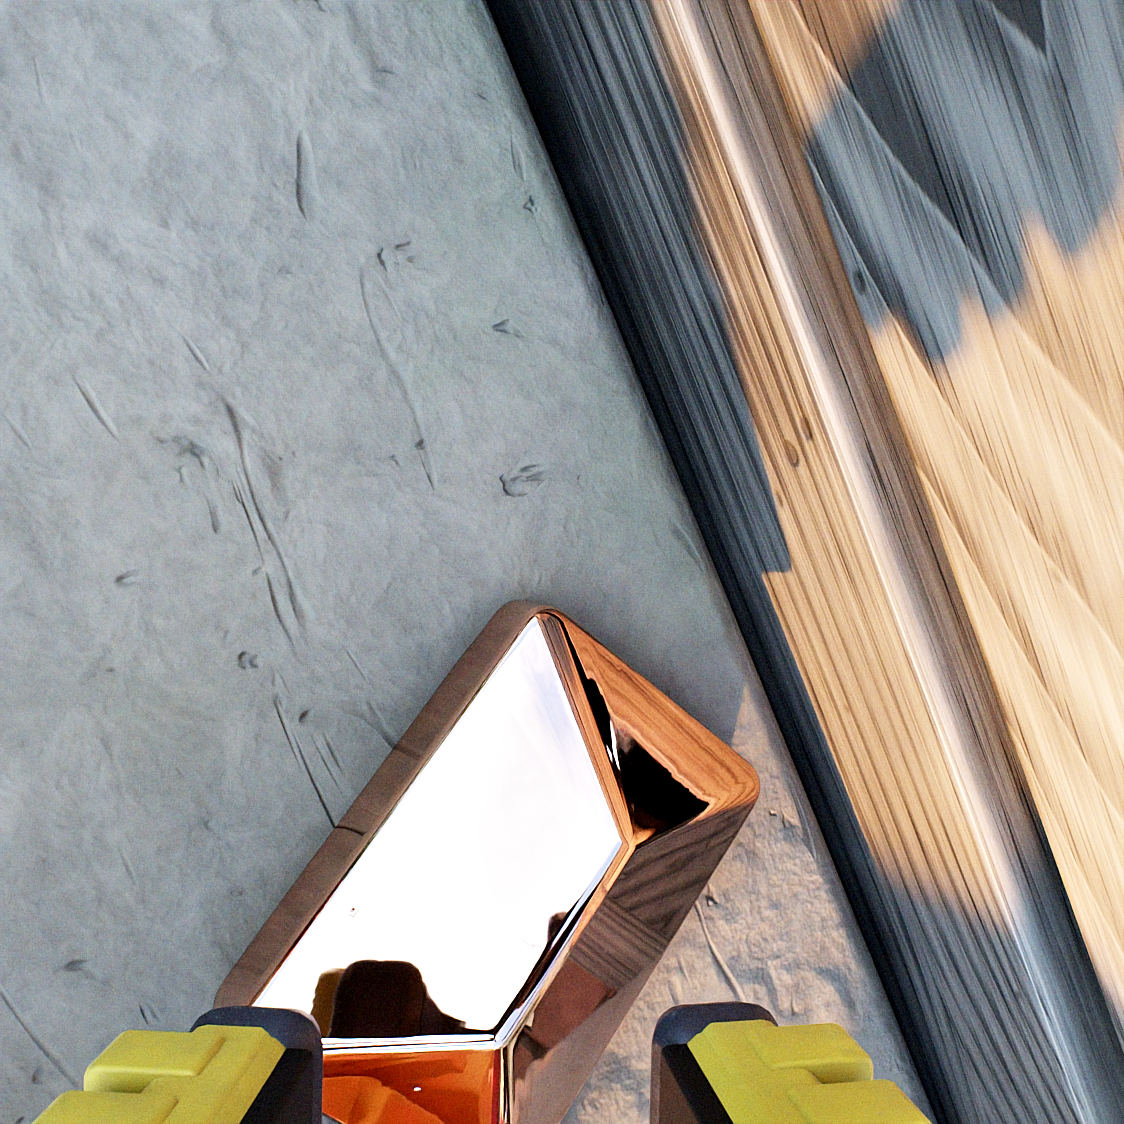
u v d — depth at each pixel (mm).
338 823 147
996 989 175
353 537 148
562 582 161
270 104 143
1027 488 120
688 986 171
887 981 210
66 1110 82
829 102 120
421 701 152
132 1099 84
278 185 143
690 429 181
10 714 130
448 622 154
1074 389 108
